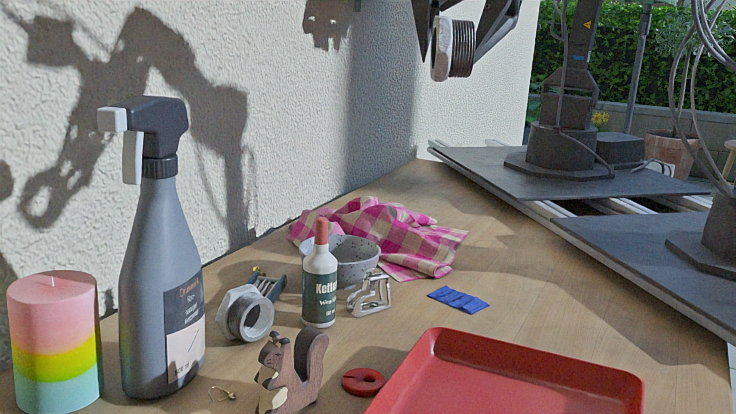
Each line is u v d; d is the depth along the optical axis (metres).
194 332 0.601
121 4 0.700
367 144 1.321
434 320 0.749
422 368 0.638
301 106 1.065
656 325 0.767
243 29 0.895
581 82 1.267
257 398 0.589
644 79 5.057
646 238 0.943
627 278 0.891
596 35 5.113
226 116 0.893
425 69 1.543
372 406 0.537
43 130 0.640
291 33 1.003
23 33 0.605
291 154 1.062
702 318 0.768
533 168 1.272
